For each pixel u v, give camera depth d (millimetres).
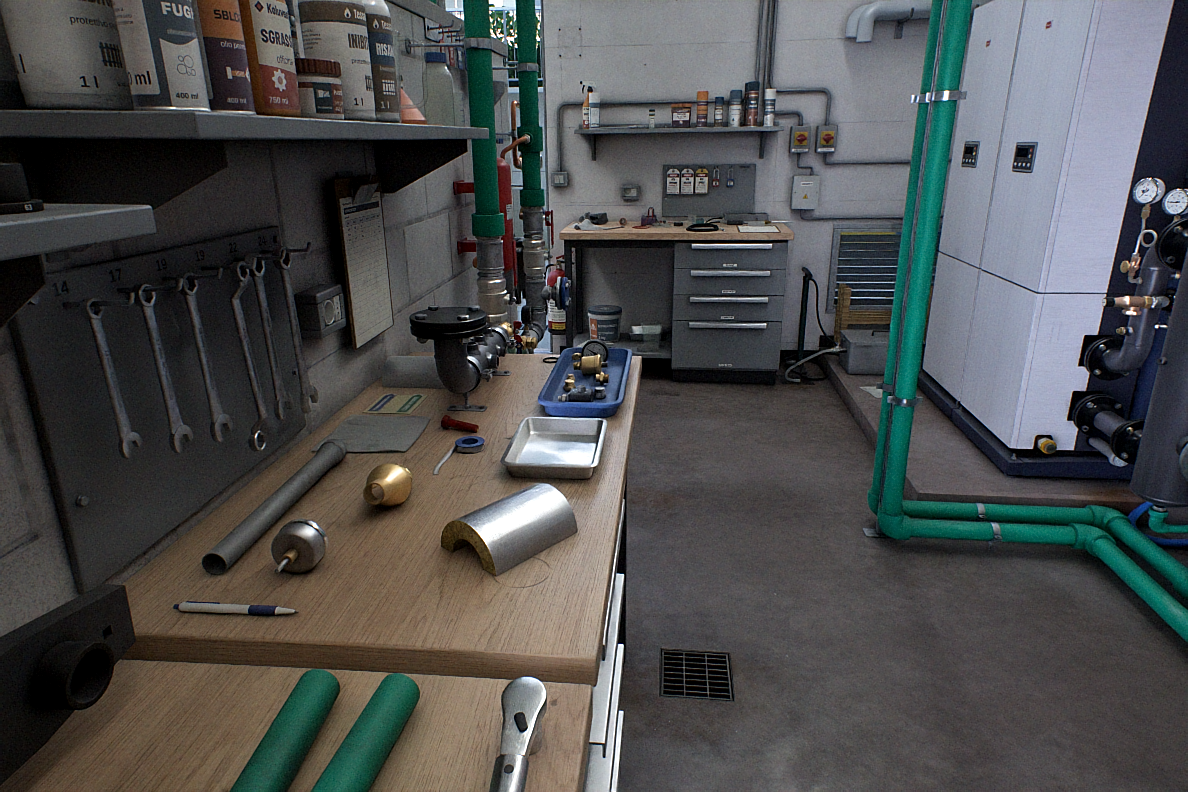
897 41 4367
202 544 1044
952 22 2201
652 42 4498
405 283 1926
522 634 845
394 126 1175
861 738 1879
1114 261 2814
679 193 4735
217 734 713
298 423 1365
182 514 1051
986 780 1761
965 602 2414
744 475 3317
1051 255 2829
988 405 3274
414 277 1992
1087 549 2616
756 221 4546
